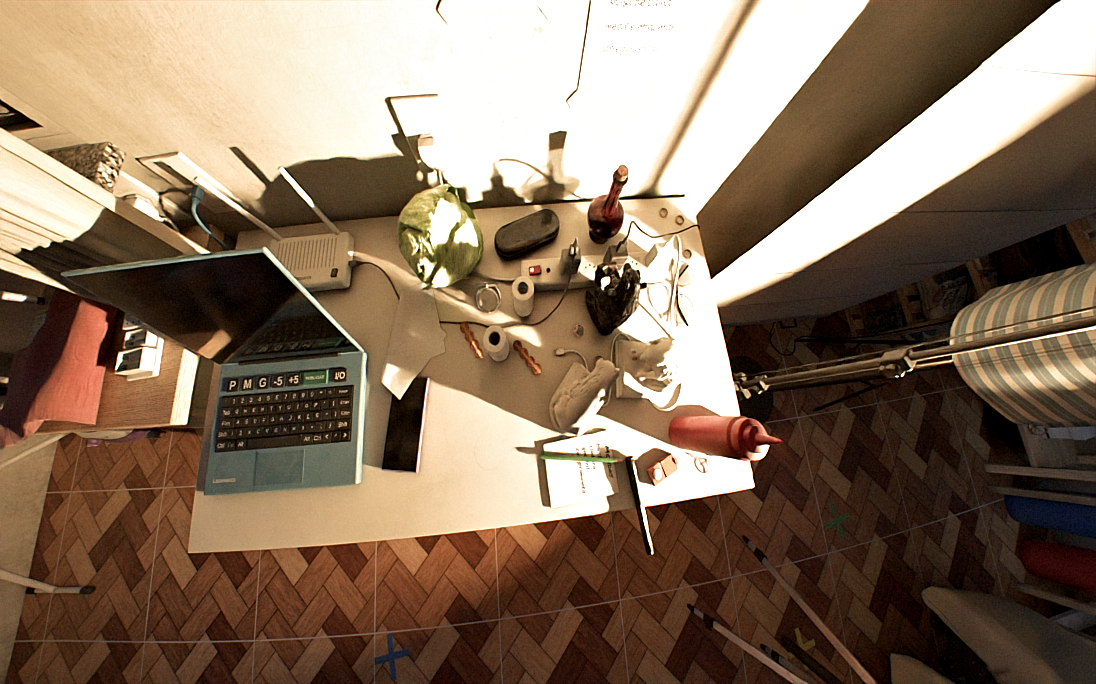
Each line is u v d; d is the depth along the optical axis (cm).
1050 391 39.6
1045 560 105.6
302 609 101.1
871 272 81.8
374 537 43.1
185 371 45.3
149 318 35.1
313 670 96.8
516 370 50.0
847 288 94.6
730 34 33.3
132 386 43.5
